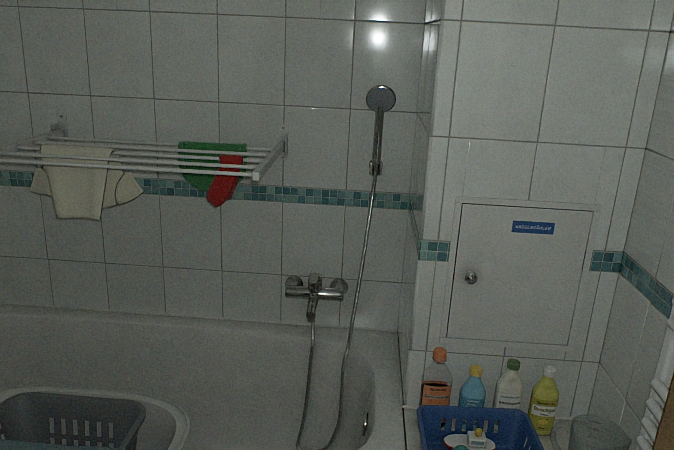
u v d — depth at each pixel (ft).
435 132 4.281
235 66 5.585
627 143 4.228
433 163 4.356
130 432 5.555
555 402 4.649
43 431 6.104
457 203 4.432
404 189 5.874
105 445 6.095
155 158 5.922
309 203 5.983
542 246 4.505
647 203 4.160
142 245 6.238
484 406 5.002
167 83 5.673
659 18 3.944
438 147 4.316
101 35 5.564
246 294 6.351
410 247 5.376
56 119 5.852
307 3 5.365
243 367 6.350
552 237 4.477
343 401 6.142
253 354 6.298
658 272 3.945
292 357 6.248
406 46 5.435
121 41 5.571
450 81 4.160
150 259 6.285
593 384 4.872
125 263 6.317
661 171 3.988
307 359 6.220
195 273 6.306
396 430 4.761
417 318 4.771
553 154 4.282
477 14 4.006
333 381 6.179
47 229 6.244
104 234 6.223
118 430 6.055
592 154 4.265
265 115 5.718
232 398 6.453
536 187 4.367
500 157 4.312
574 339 4.738
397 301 6.273
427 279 4.656
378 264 6.149
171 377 6.440
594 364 4.812
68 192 5.078
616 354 4.503
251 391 6.416
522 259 4.548
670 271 3.791
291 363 6.268
